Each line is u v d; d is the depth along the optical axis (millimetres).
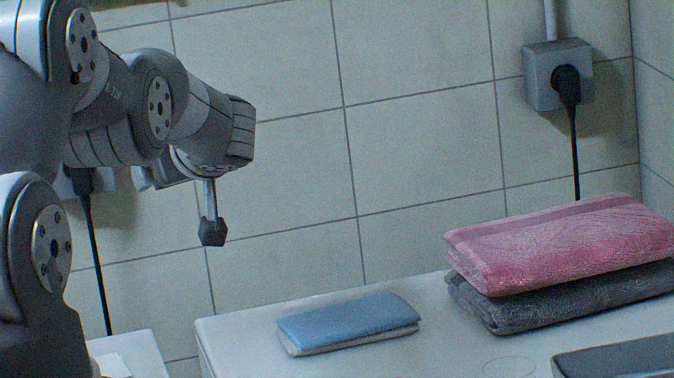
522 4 2149
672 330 1868
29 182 1120
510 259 1884
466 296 1946
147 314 2157
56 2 1166
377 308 1967
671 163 2149
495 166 2209
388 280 2222
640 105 2217
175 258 2143
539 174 2228
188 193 2121
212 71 2080
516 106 2190
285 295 2194
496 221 1999
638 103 2222
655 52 2130
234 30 2071
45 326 1108
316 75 2113
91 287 2128
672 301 1941
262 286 2183
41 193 1117
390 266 2217
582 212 1989
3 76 1143
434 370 1846
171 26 2051
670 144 2140
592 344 1860
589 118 2220
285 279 2187
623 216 1965
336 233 2184
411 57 2136
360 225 2189
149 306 2154
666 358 1766
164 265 2142
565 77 2117
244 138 1596
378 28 2114
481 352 1875
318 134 2138
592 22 2180
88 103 1245
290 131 2128
